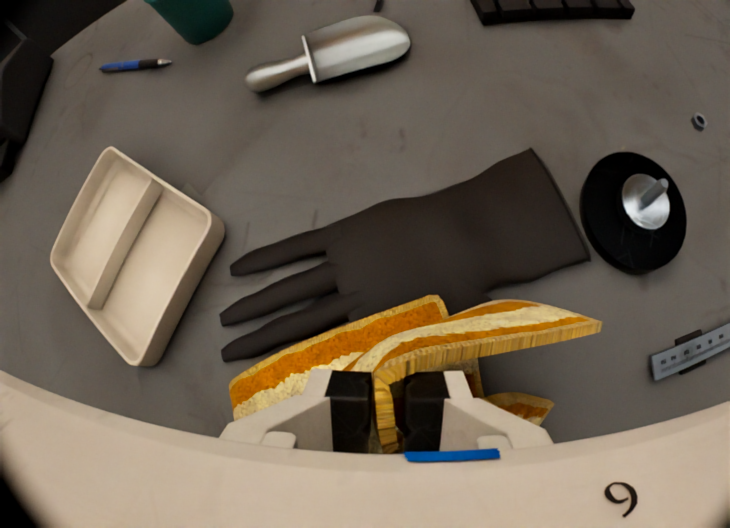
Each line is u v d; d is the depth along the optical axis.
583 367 0.209
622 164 0.226
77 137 0.336
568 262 0.218
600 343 0.211
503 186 0.235
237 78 0.308
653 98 0.247
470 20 0.289
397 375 0.091
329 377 0.093
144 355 0.227
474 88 0.269
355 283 0.236
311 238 0.247
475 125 0.261
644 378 0.199
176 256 0.265
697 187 0.224
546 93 0.260
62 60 0.408
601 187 0.224
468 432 0.076
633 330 0.209
